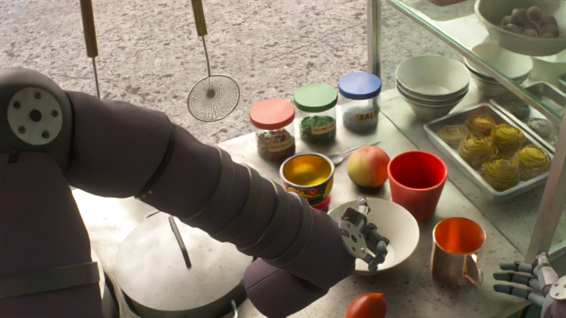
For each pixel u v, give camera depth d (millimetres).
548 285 771
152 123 465
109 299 943
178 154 477
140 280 927
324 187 1058
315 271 591
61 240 380
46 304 361
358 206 848
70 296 375
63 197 388
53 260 370
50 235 375
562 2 957
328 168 1103
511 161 1150
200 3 995
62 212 385
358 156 1100
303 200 586
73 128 414
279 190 558
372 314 836
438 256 907
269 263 574
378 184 1103
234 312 907
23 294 355
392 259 972
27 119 378
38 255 365
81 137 413
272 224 540
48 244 372
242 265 945
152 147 458
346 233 613
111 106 448
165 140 466
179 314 906
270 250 557
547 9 979
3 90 375
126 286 927
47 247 370
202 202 499
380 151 1099
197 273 923
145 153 453
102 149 427
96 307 393
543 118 1219
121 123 441
